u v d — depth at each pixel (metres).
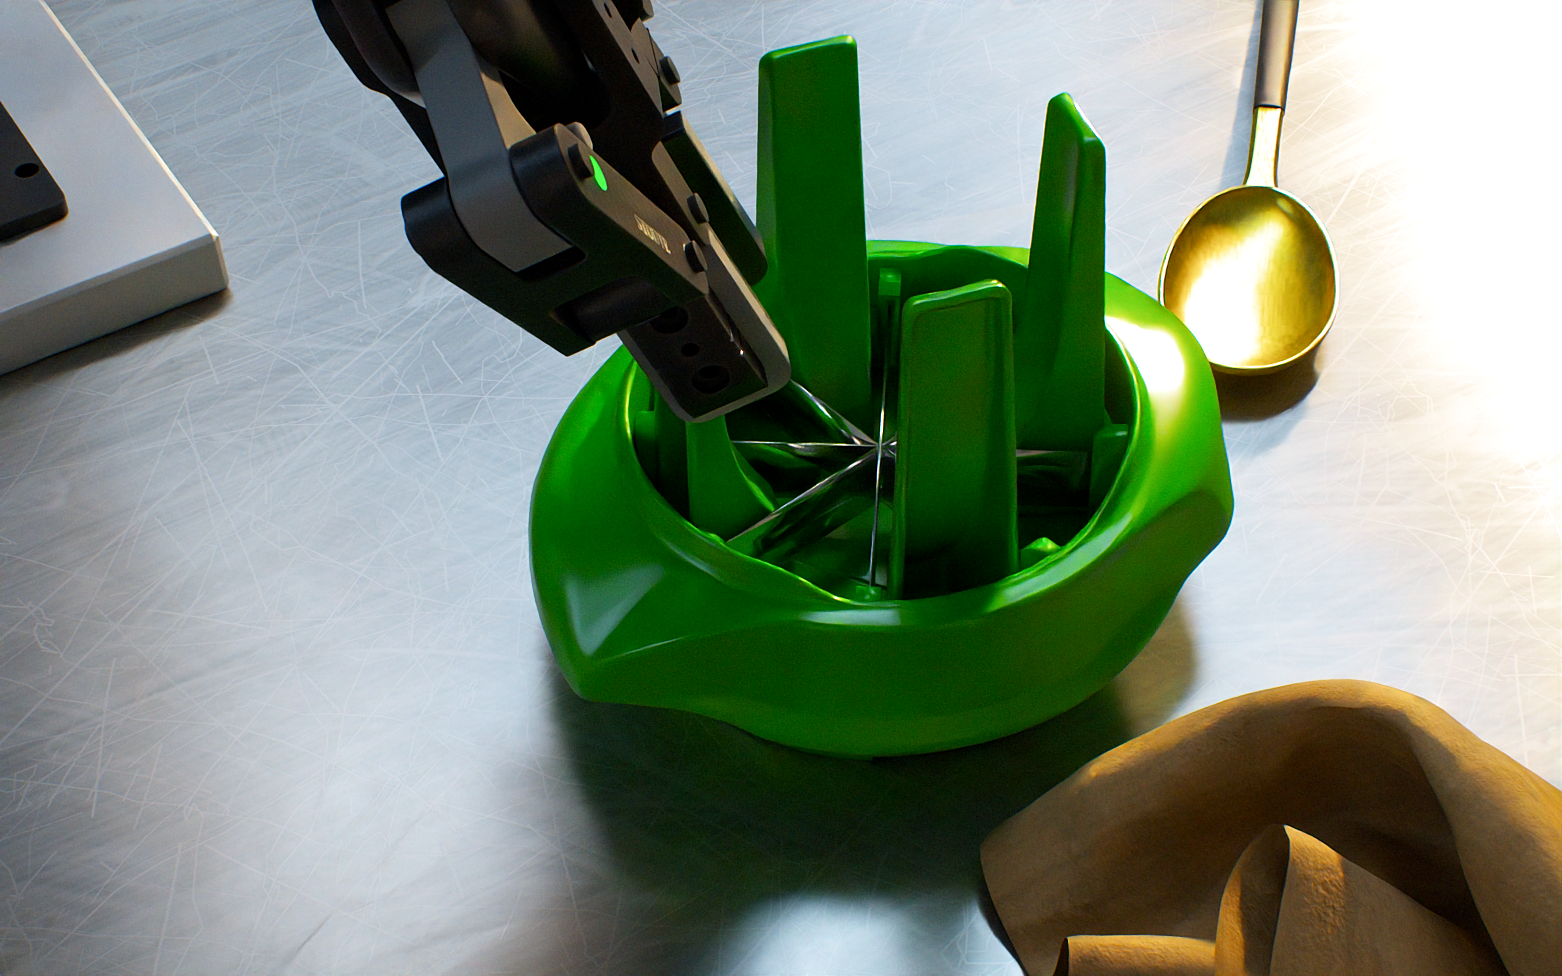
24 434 0.563
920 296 0.422
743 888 0.471
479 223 0.353
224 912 0.471
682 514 0.505
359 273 0.598
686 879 0.473
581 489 0.482
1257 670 0.504
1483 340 0.569
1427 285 0.582
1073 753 0.490
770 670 0.465
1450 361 0.564
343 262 0.601
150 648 0.518
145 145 0.607
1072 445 0.497
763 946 0.462
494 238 0.355
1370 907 0.412
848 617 0.455
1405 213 0.601
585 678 0.466
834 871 0.473
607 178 0.369
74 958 0.465
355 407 0.566
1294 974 0.403
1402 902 0.415
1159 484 0.476
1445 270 0.586
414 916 0.469
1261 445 0.548
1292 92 0.635
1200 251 0.587
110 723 0.504
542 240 0.360
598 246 0.368
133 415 0.566
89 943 0.467
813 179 0.491
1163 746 0.451
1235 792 0.446
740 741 0.495
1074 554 0.464
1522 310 0.575
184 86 0.653
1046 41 0.654
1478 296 0.579
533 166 0.350
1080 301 0.473
